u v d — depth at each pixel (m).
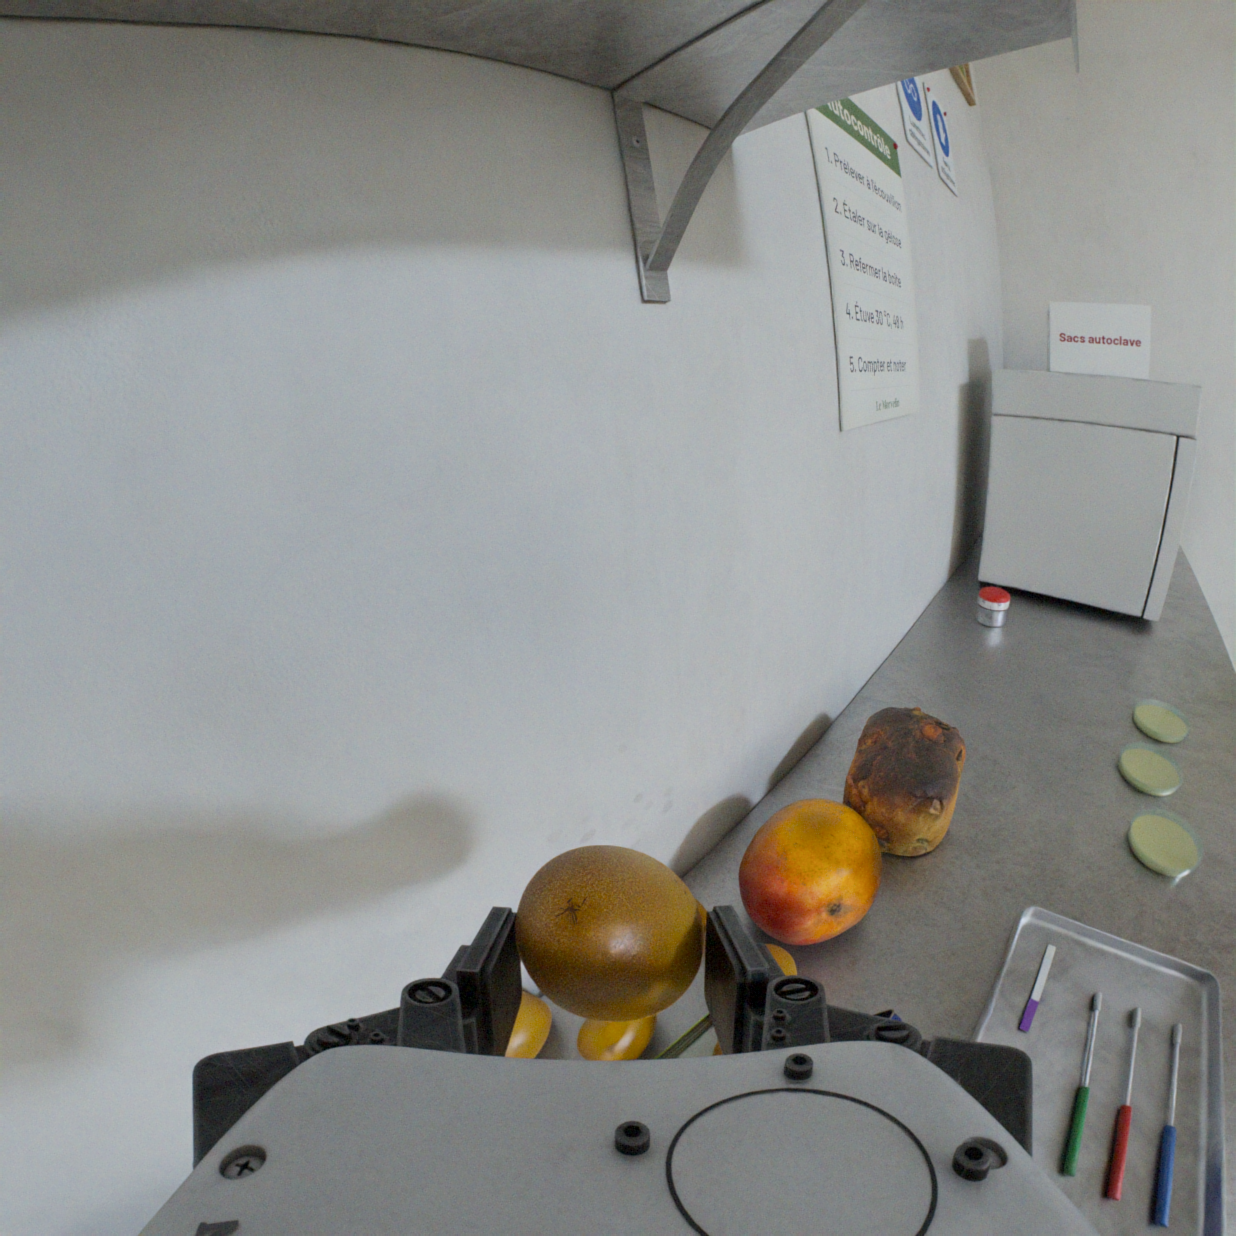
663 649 0.375
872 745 0.485
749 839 0.508
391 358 0.201
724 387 0.357
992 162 0.948
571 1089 0.050
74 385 0.115
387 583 0.227
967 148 0.782
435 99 0.168
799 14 0.146
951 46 0.154
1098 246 0.857
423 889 0.275
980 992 0.295
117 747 0.150
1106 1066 0.199
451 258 0.204
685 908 0.119
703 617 0.400
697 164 0.219
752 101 0.184
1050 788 0.460
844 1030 0.074
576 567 0.303
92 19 0.069
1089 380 0.628
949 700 0.647
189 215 0.124
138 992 0.156
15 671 0.117
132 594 0.149
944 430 0.796
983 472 1.146
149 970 0.161
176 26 0.087
